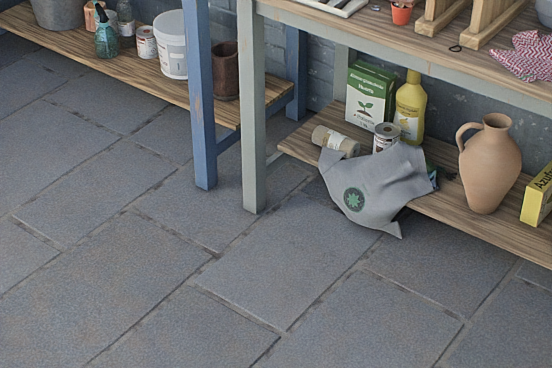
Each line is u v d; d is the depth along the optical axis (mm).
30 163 3232
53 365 2525
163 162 3235
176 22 3296
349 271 2813
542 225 2721
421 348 2569
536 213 2684
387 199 2834
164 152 3282
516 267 2827
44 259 2853
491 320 2651
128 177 3169
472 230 2707
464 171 2657
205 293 2741
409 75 2893
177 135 3363
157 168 3208
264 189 2991
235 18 3484
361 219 2911
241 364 2524
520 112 2924
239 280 2778
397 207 2816
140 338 2599
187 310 2682
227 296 2726
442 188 2856
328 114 3174
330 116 3164
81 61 3470
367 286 2758
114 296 2726
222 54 3232
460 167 2677
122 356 2548
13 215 3015
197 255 2863
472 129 3073
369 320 2651
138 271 2807
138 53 3474
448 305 2697
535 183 2665
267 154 3279
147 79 3349
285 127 3402
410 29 2295
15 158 3255
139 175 3177
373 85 2987
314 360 2535
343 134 3081
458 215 2756
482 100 2989
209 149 3020
